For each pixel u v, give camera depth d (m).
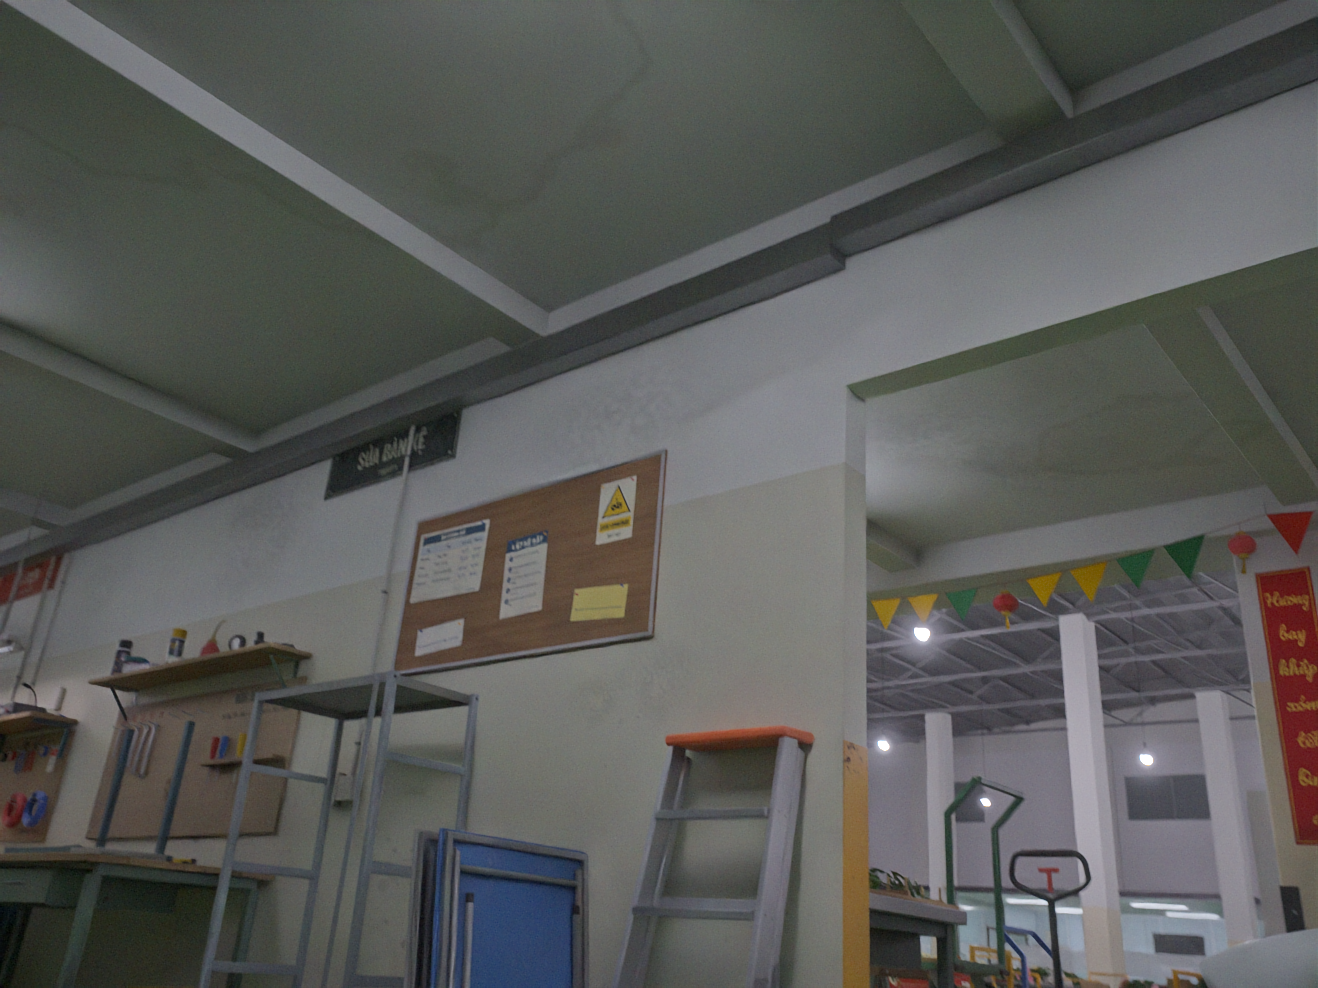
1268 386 4.566
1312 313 4.073
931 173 3.389
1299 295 3.977
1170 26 2.928
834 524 3.172
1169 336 4.054
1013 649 27.220
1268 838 5.653
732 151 3.476
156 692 5.433
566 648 3.679
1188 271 2.751
